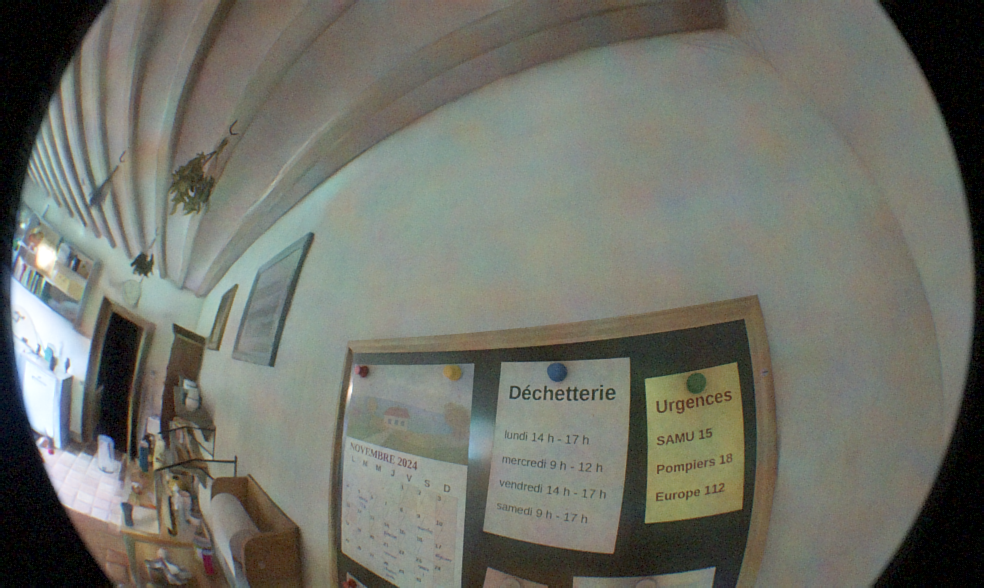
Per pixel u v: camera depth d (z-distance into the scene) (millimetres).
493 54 644
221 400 927
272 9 395
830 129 202
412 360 416
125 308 1701
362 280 585
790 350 191
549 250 390
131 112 395
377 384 431
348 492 369
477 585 227
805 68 197
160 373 2105
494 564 235
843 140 184
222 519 329
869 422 95
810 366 170
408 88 688
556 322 344
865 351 126
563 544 218
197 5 239
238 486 508
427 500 309
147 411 1744
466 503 287
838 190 188
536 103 562
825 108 198
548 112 527
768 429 167
